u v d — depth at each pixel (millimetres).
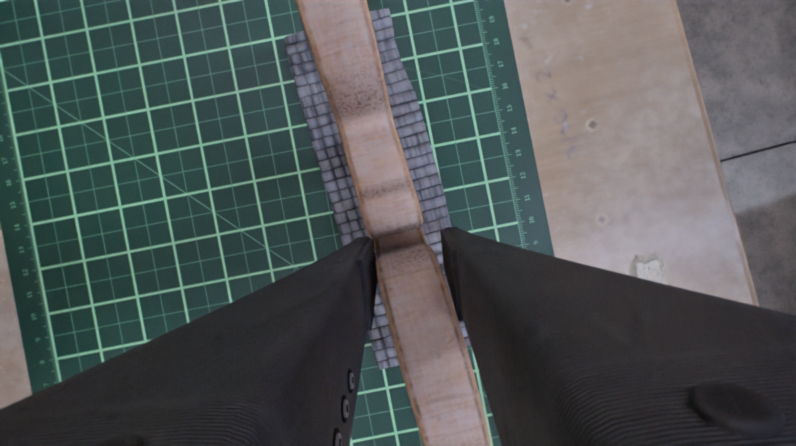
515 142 217
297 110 218
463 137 217
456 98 218
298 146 218
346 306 66
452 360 84
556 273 55
